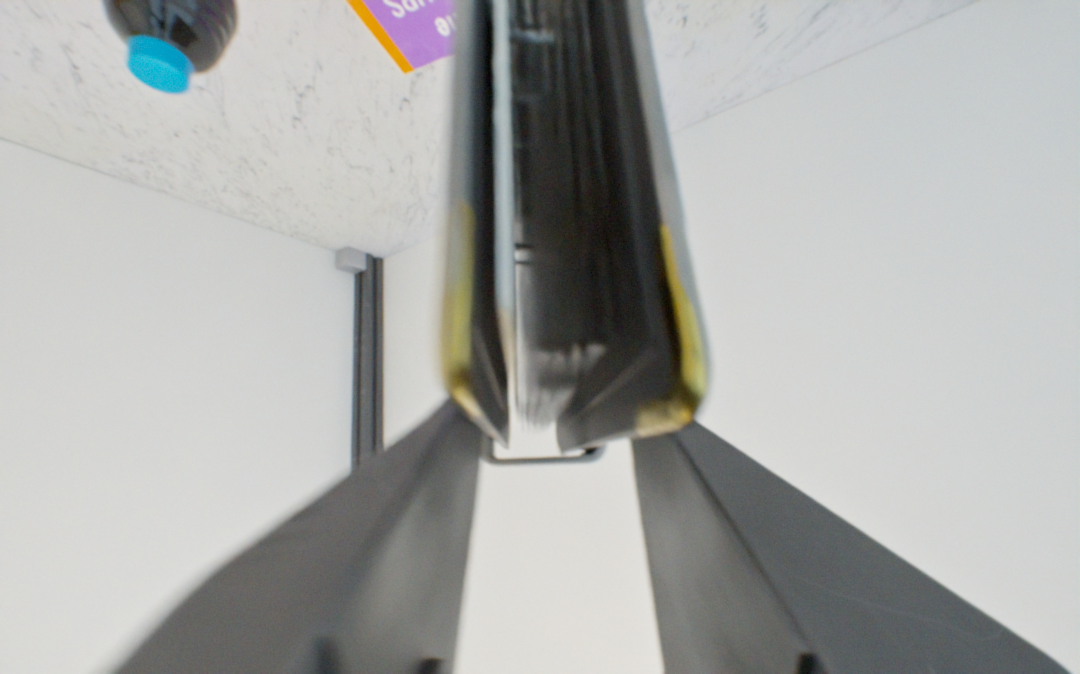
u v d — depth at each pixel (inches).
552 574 20.06
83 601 16.39
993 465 12.81
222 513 20.85
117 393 18.45
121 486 17.96
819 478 15.08
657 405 2.22
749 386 16.78
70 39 13.35
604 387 3.42
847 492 14.59
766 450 16.11
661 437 2.91
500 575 21.61
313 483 25.04
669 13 14.29
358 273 30.37
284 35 13.85
